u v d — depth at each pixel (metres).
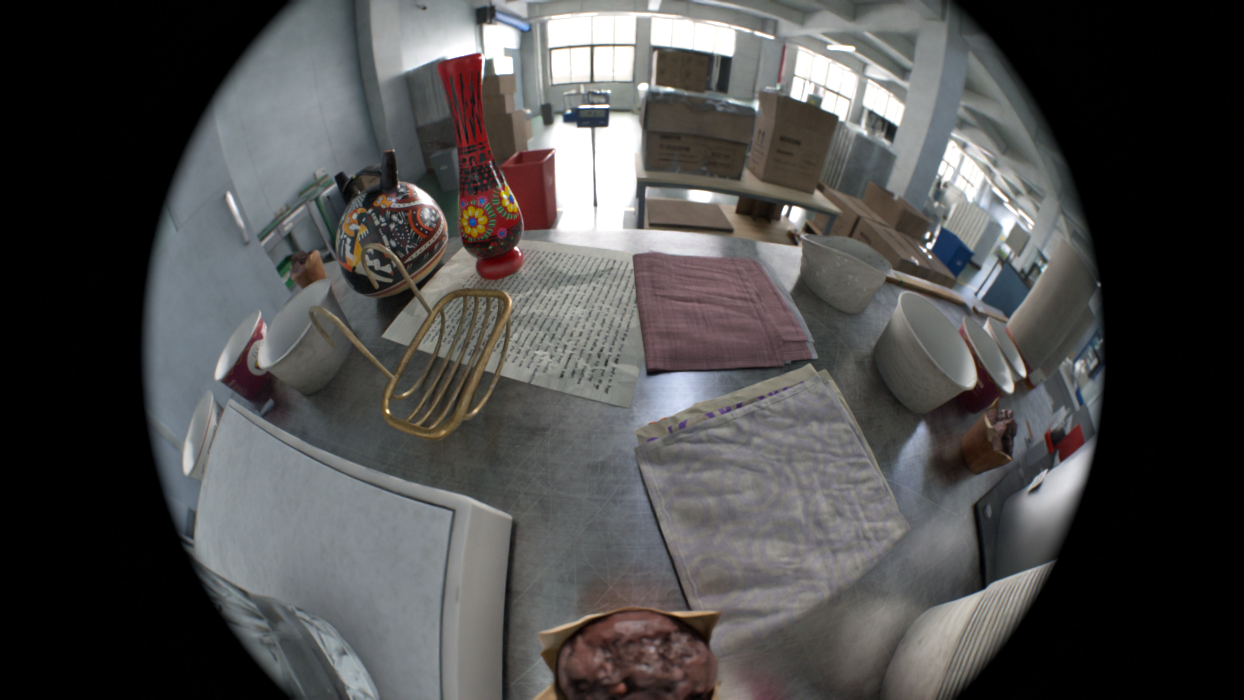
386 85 1.886
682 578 0.139
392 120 2.321
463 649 0.068
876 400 0.222
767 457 0.182
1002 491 0.110
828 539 0.139
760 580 0.129
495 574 0.120
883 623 0.090
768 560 0.137
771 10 3.263
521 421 0.212
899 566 0.118
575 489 0.181
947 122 1.414
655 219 1.740
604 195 2.393
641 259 0.325
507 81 2.695
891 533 0.123
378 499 0.102
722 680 0.092
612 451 0.200
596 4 4.680
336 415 0.196
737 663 0.100
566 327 0.273
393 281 0.264
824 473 0.171
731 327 0.266
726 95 7.160
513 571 0.142
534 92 7.029
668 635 0.084
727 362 0.246
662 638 0.083
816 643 0.097
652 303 0.281
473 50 3.630
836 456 0.178
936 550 0.113
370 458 0.177
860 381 0.237
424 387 0.225
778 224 1.908
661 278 0.304
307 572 0.060
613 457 0.197
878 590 0.111
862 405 0.219
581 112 1.493
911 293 0.230
